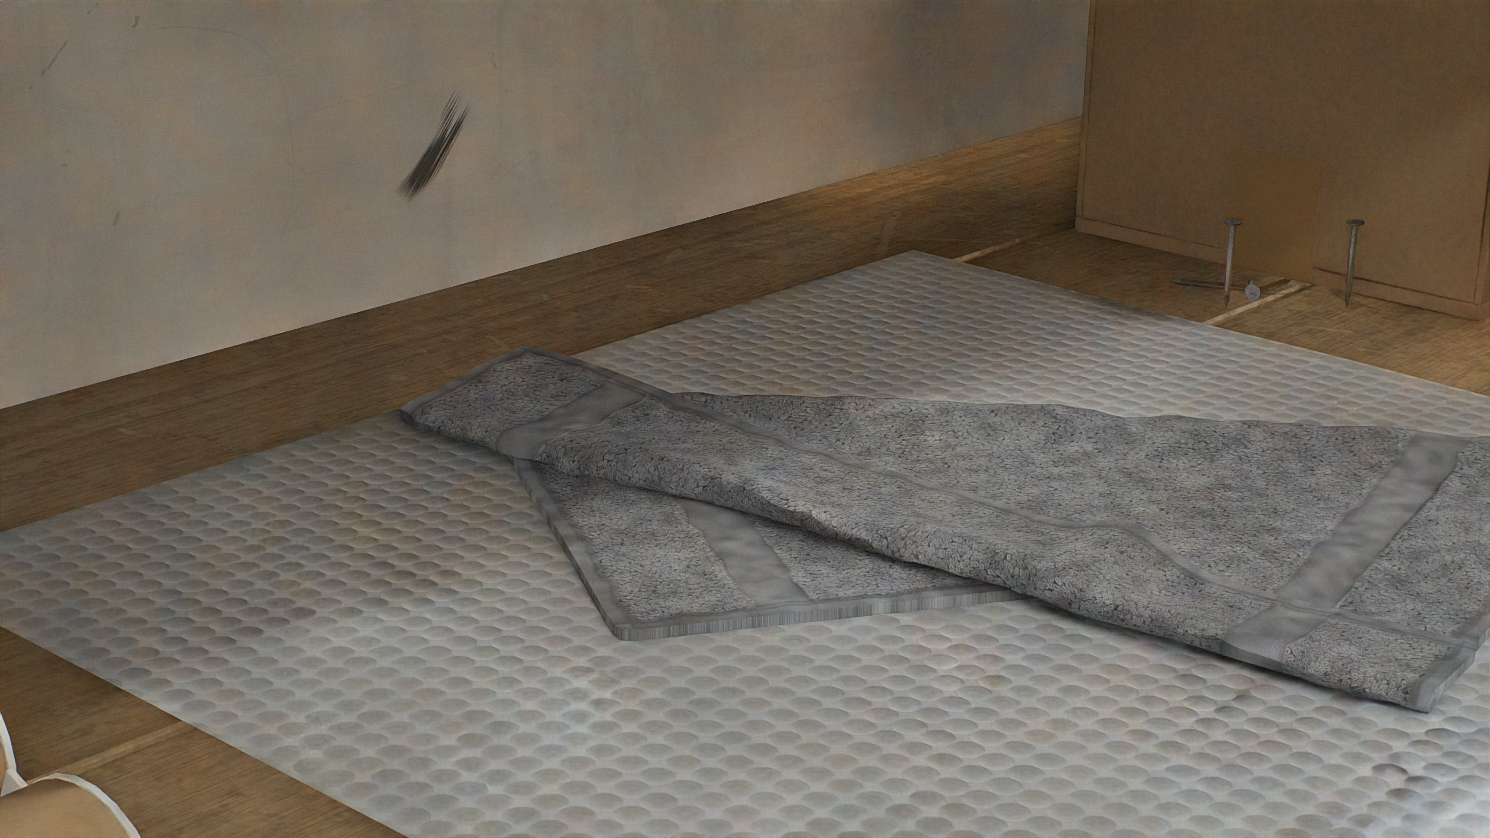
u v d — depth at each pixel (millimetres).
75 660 811
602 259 1245
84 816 604
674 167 1372
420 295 1184
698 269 1232
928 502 920
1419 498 944
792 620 847
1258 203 1236
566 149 1308
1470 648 821
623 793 736
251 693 792
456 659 818
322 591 866
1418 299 1194
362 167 1210
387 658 817
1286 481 957
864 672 815
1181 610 840
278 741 762
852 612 853
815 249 1269
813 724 780
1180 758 763
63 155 1085
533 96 1282
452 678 805
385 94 1209
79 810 605
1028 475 958
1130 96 1268
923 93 1519
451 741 764
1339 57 1190
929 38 1511
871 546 889
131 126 1107
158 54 1109
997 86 1573
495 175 1275
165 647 822
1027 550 867
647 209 1364
